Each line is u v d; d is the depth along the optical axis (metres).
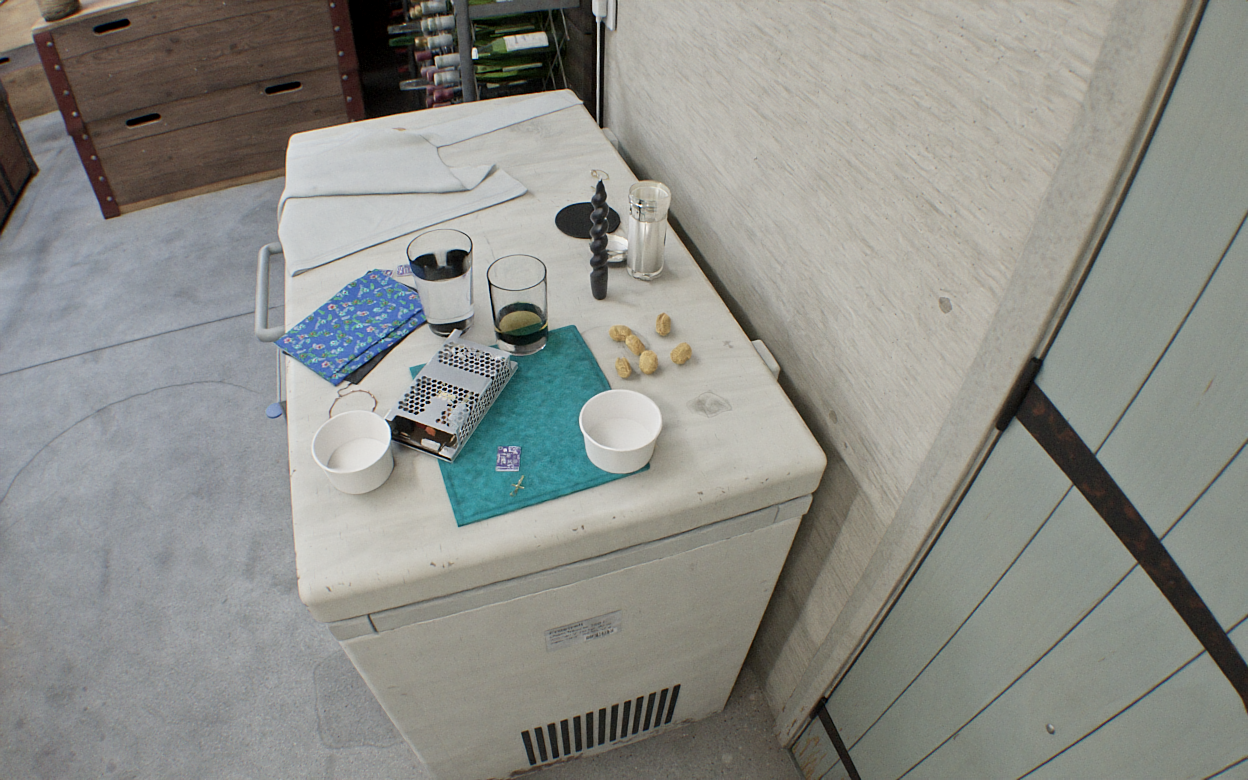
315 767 1.333
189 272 2.445
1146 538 0.518
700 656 1.134
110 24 2.584
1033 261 0.571
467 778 1.236
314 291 1.008
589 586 0.848
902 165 0.732
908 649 0.911
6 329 2.227
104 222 2.694
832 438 1.010
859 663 1.050
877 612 0.956
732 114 1.066
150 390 2.039
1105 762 0.584
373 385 0.883
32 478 1.785
